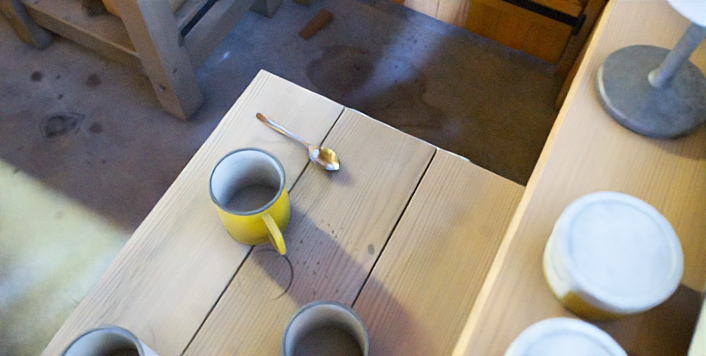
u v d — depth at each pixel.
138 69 1.671
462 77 1.800
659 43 0.603
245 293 0.642
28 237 1.547
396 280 0.648
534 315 0.466
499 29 1.805
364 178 0.711
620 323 0.463
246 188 0.701
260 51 1.854
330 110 0.760
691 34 0.493
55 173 1.641
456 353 0.456
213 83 1.793
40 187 1.619
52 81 1.799
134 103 1.757
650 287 0.421
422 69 1.816
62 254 1.523
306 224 0.682
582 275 0.423
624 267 0.428
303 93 0.774
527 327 0.462
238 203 0.691
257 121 0.752
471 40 1.865
